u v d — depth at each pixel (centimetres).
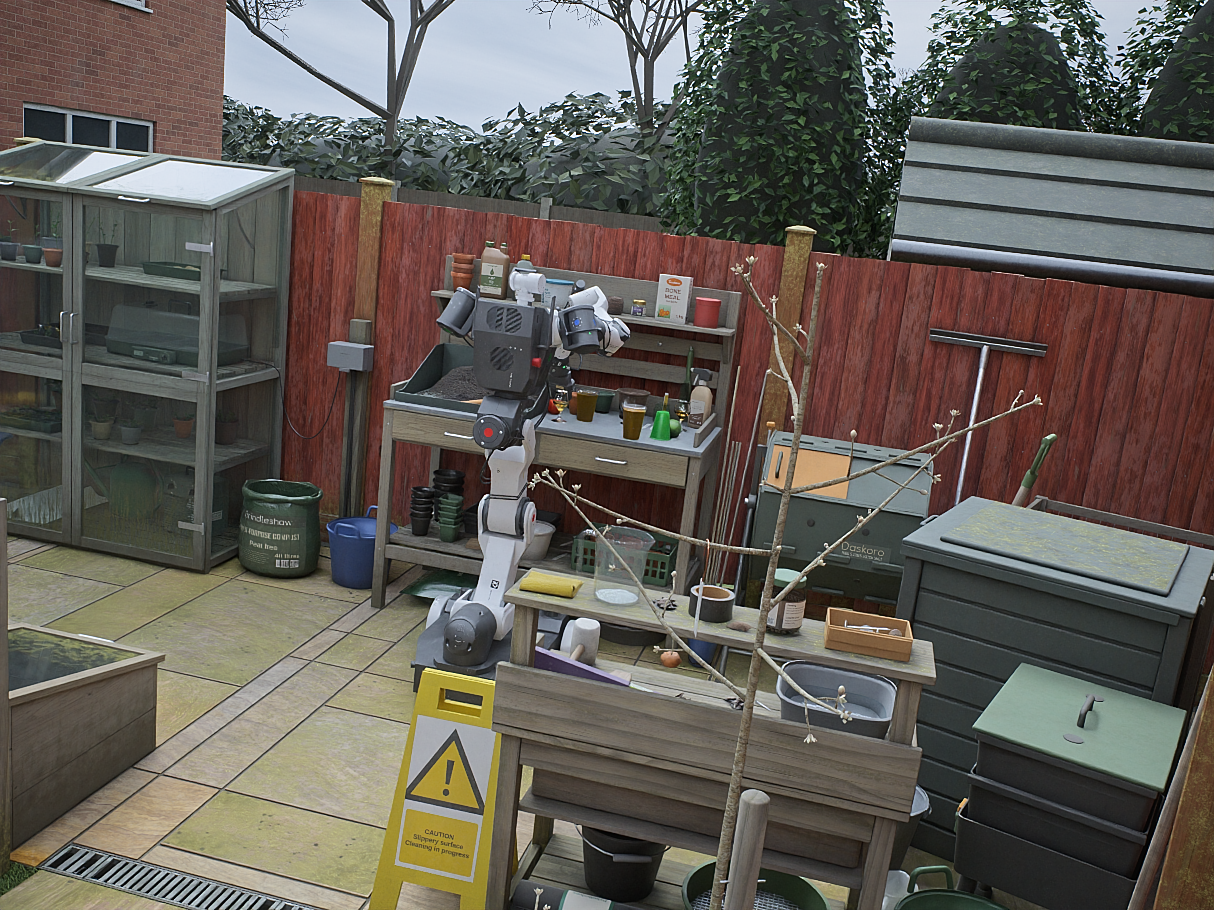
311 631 434.7
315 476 532.6
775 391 470.5
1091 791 245.3
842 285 458.4
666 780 239.1
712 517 490.5
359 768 338.7
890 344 458.6
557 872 277.5
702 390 459.3
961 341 448.8
